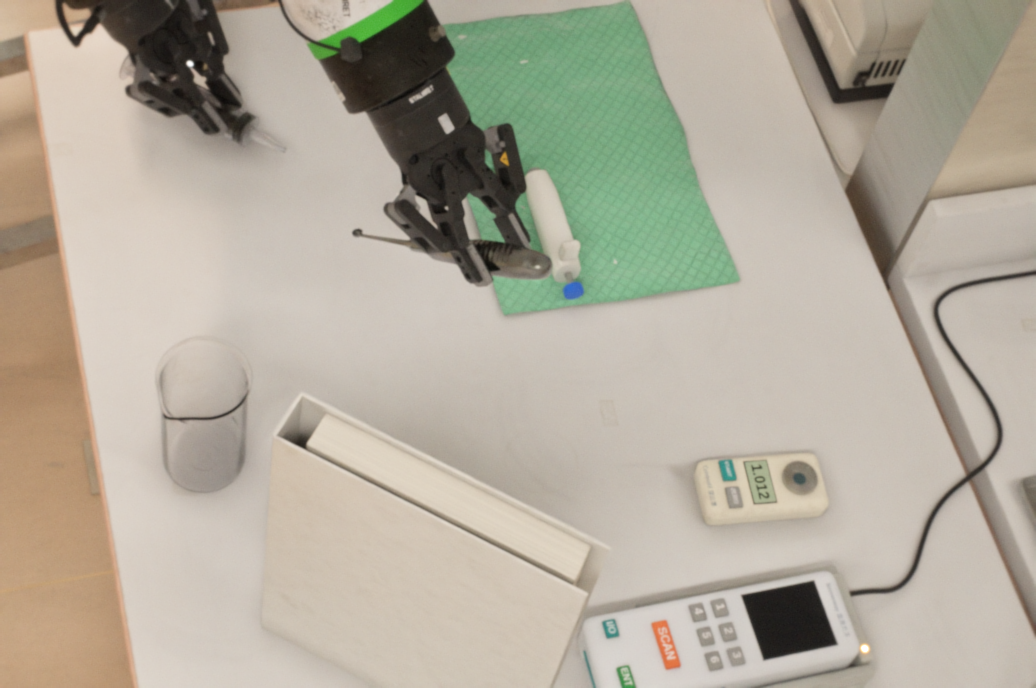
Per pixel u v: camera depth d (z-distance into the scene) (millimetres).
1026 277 1804
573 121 1817
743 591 1504
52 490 2383
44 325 2510
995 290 1789
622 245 1747
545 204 1720
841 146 1937
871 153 1798
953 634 1584
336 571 1351
